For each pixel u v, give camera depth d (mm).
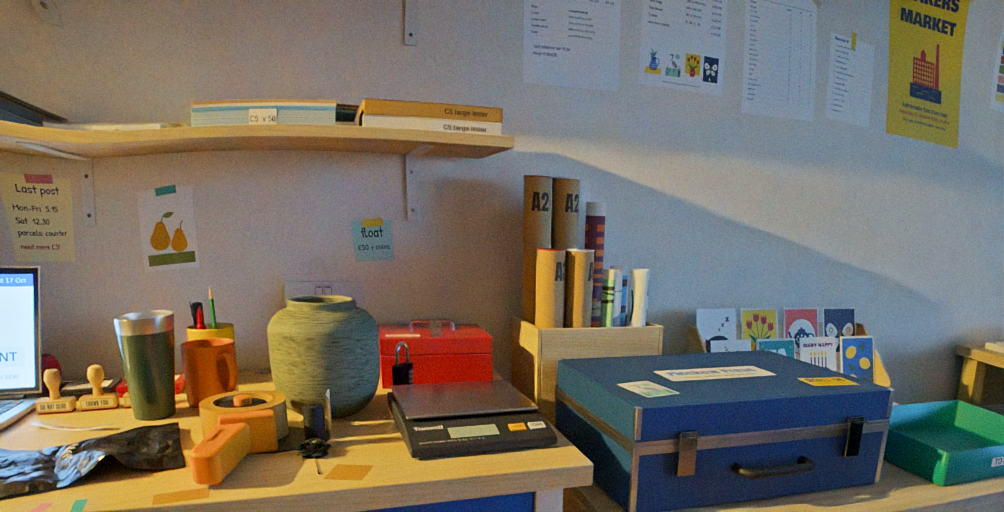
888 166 1659
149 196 1136
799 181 1582
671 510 954
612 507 956
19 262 1084
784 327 1603
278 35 1131
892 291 1777
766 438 966
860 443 1038
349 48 1182
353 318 945
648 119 1414
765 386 1020
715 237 1549
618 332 1281
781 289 1653
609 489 982
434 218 1324
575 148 1379
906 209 1717
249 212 1208
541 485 822
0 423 869
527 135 1339
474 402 949
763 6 1423
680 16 1370
